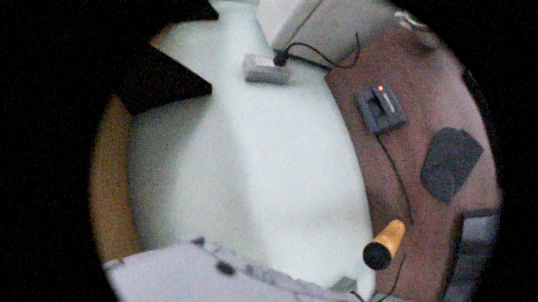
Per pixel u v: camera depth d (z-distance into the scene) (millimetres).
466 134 115
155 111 146
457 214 170
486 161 83
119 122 75
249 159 251
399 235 285
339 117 411
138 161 132
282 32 203
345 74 333
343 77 345
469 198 137
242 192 239
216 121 221
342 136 401
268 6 170
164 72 92
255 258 234
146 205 139
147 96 107
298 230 287
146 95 103
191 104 192
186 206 184
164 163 165
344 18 153
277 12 164
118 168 88
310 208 308
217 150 221
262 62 235
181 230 173
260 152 264
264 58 240
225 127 231
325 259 316
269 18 198
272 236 257
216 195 214
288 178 289
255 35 281
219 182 219
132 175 124
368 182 407
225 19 211
